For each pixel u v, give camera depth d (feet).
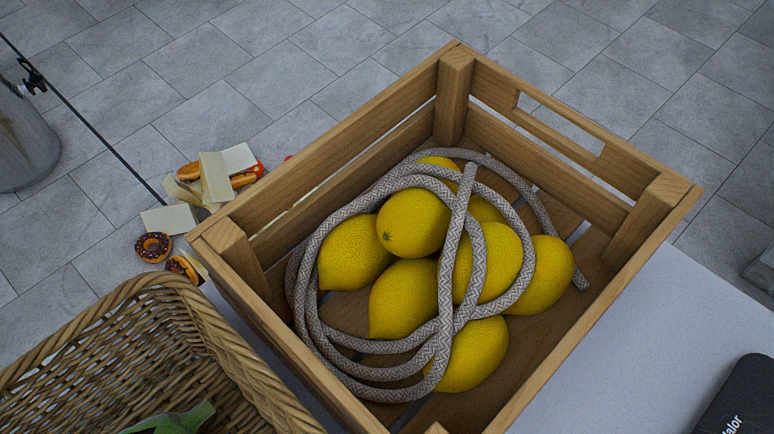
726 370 1.519
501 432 1.055
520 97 6.255
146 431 1.239
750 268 4.855
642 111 6.114
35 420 1.470
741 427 1.382
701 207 5.414
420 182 1.469
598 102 6.197
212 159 5.026
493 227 1.390
